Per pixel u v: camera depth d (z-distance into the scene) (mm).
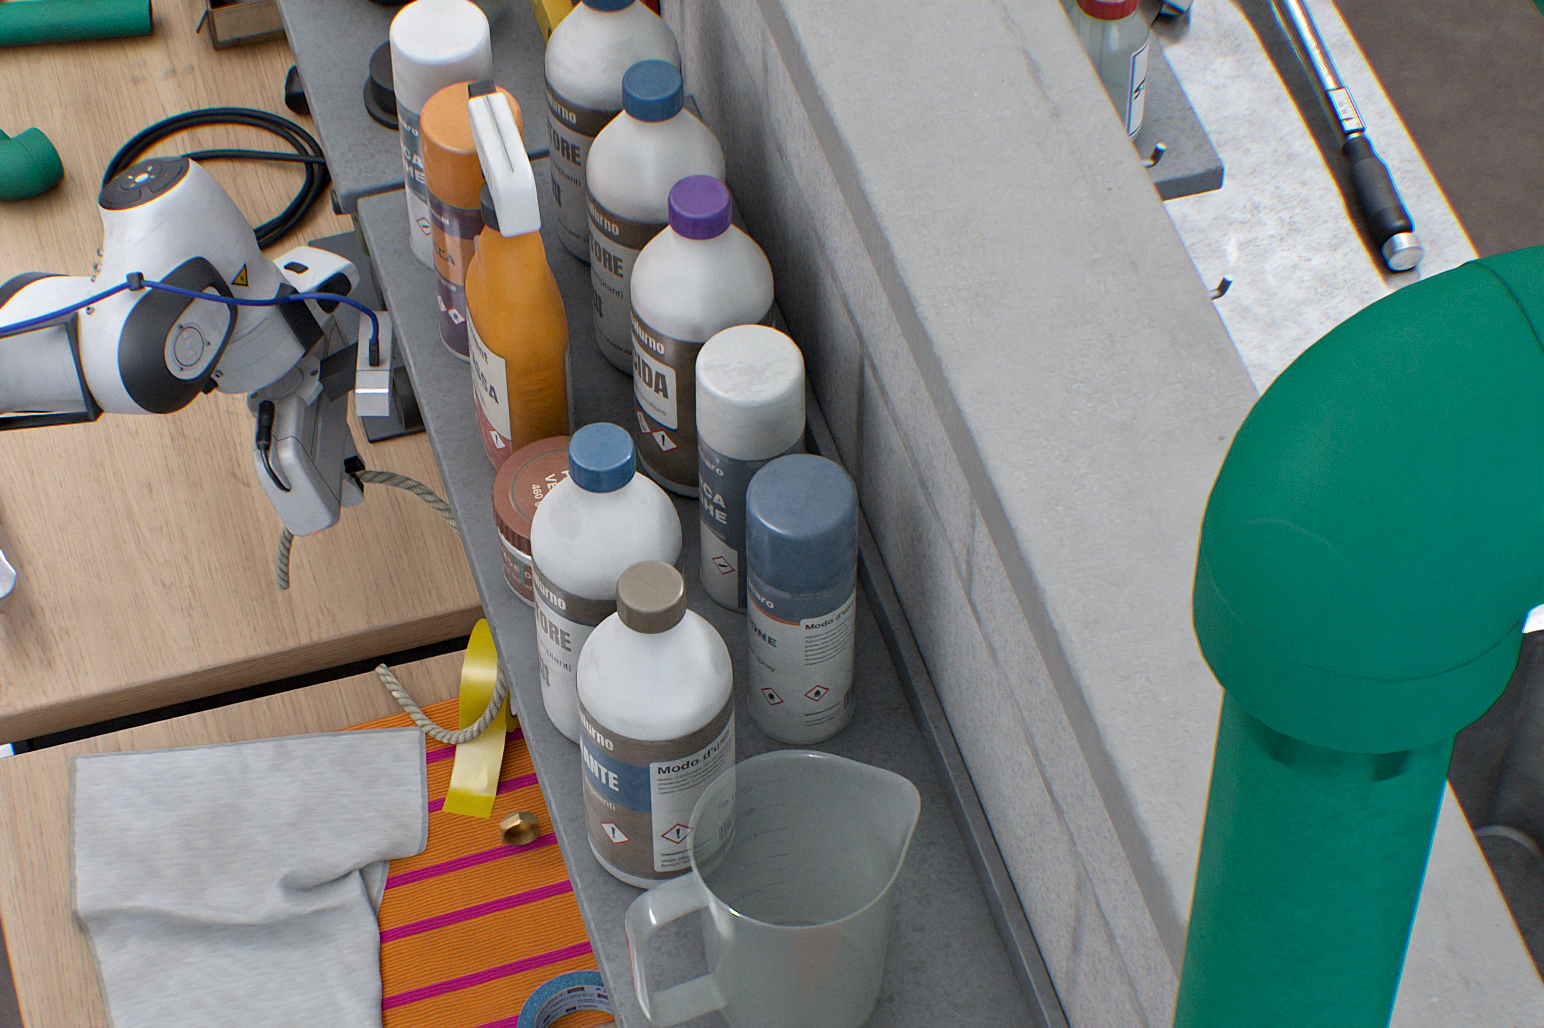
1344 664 929
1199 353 2113
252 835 3008
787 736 2363
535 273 2375
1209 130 3405
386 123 2808
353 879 2967
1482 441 894
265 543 3190
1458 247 3308
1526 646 3067
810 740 2364
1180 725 1961
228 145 3473
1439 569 905
